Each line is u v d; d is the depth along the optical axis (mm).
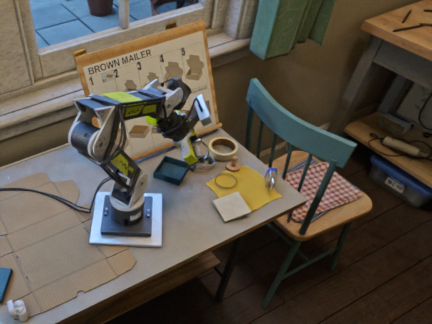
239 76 1706
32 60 1311
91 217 1142
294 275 1874
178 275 1649
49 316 950
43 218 1148
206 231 1095
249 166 1254
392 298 1777
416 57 1680
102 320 1534
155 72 1217
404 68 1738
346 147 1080
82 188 1223
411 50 1647
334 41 1851
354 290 1810
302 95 2027
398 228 2024
